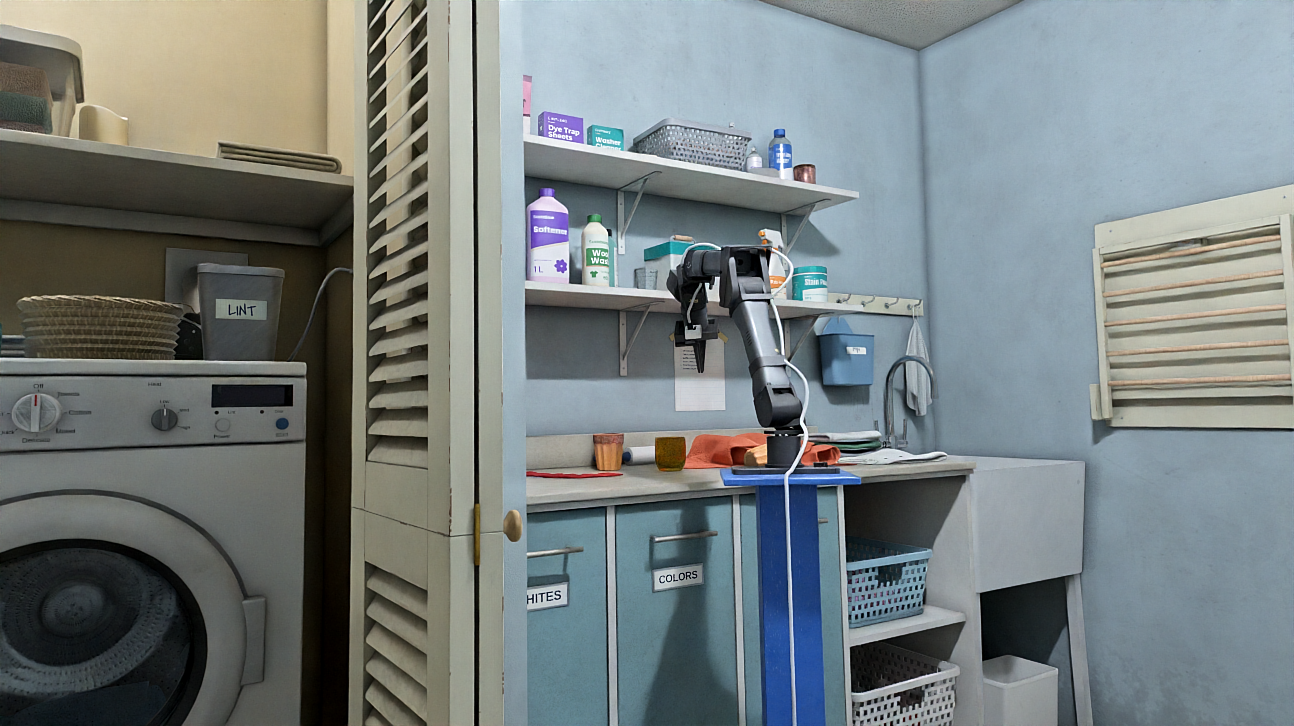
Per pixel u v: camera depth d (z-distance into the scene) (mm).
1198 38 2356
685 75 2586
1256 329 2205
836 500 1973
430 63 875
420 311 893
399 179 963
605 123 2418
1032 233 2767
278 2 1962
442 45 846
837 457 2096
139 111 1796
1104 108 2574
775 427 1498
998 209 2878
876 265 2984
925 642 2329
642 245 2456
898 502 2419
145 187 1583
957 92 3035
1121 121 2529
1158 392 2378
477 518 810
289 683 1236
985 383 2905
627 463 2281
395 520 934
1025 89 2803
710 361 2557
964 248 2991
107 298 1163
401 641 947
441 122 844
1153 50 2457
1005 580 2337
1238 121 2266
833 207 2890
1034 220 2762
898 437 2981
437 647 814
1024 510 2388
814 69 2888
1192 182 2357
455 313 816
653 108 2513
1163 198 2421
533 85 2302
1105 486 2543
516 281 1194
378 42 1044
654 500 1685
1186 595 2348
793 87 2828
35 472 1096
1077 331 2628
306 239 1938
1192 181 2357
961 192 3008
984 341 2912
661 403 2452
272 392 1246
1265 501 2192
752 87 2730
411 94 1112
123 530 1102
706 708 1733
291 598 1245
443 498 813
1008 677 2596
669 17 2569
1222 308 2273
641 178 2302
